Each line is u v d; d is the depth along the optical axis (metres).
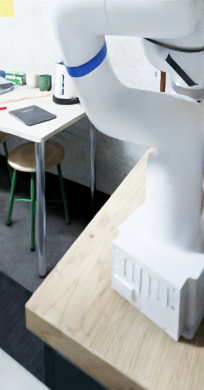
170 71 0.506
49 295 0.406
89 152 1.816
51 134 1.214
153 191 0.400
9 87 1.732
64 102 1.524
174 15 0.253
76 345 0.354
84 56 0.352
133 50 1.578
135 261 0.383
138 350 0.343
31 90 1.773
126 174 1.703
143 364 0.330
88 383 0.352
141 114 0.391
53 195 1.919
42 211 1.291
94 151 1.678
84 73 0.363
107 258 0.466
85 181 1.862
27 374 0.336
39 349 1.062
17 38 1.993
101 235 0.512
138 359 0.334
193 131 0.368
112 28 0.291
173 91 0.518
